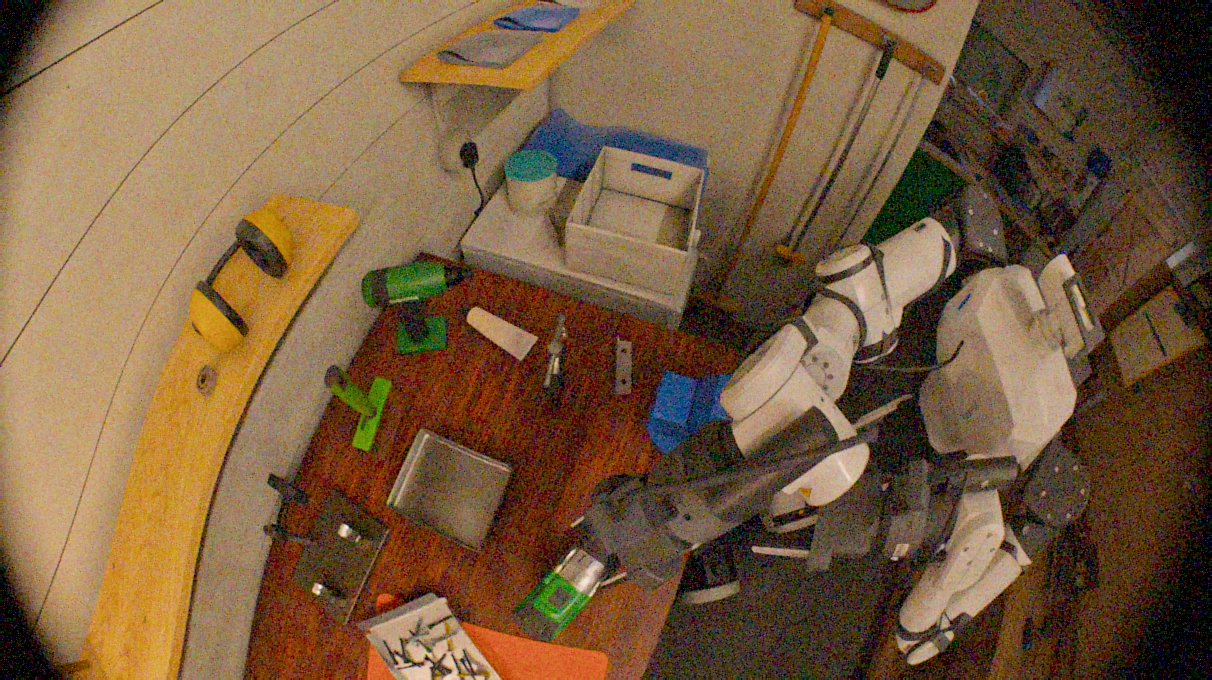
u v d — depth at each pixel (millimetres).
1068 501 178
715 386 607
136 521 168
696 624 1238
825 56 810
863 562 1332
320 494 592
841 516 330
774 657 1140
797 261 1369
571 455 675
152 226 222
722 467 286
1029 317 306
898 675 829
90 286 139
